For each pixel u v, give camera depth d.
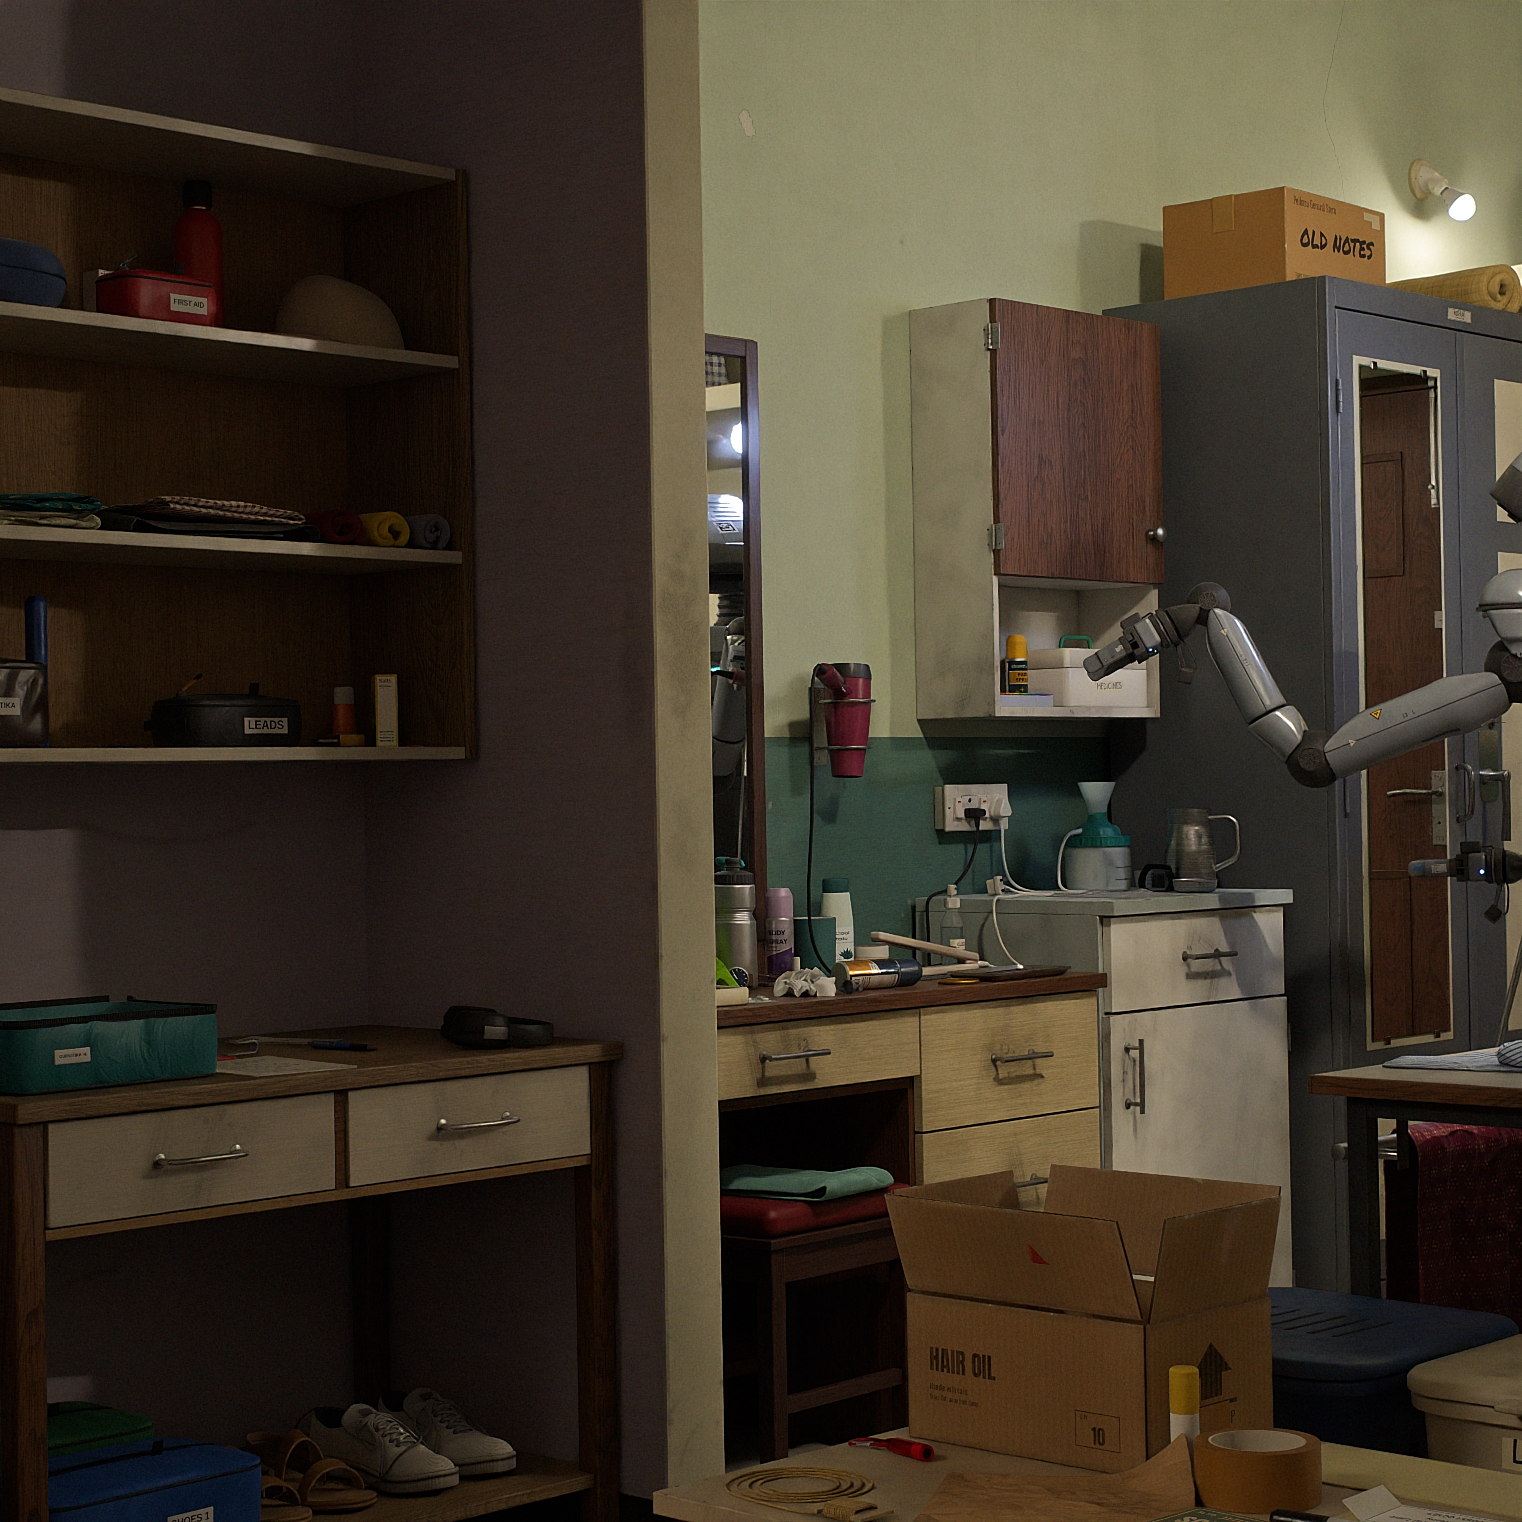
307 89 4.381
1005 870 5.430
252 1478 3.647
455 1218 4.289
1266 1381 2.632
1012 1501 2.428
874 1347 4.716
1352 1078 3.181
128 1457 3.635
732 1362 4.671
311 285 4.165
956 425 5.276
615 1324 4.032
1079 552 5.373
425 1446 4.049
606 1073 4.029
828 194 5.204
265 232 4.311
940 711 5.305
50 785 4.040
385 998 4.399
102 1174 3.446
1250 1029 5.309
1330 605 5.372
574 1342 4.113
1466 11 6.784
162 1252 4.156
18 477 4.005
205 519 3.990
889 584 5.300
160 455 4.171
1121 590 5.613
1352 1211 3.216
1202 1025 5.204
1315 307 5.391
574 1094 3.983
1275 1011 5.367
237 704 4.036
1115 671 5.064
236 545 3.944
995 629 5.222
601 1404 4.010
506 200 4.201
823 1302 4.793
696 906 4.045
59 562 4.049
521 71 4.177
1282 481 5.442
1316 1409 2.771
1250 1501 2.387
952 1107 4.710
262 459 4.299
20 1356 3.365
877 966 4.666
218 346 3.981
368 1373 4.347
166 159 4.057
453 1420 4.056
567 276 4.113
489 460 4.229
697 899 4.046
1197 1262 2.543
